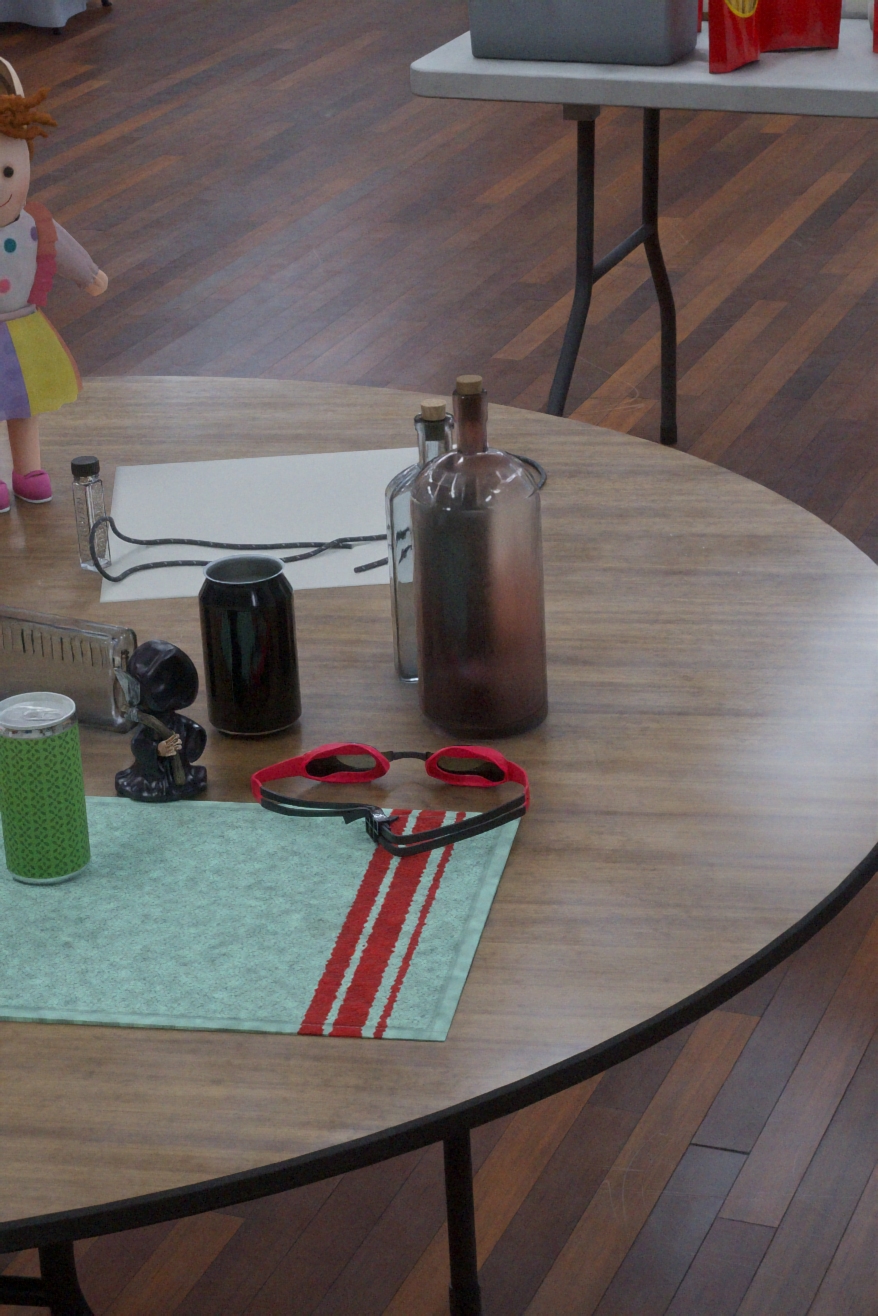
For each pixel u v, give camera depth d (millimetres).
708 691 2118
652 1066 3076
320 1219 2844
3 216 2453
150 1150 1588
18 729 1830
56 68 7748
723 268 5780
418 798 1977
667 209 6202
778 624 2227
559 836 1914
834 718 2064
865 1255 2754
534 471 2575
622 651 2193
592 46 4062
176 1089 1646
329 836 1921
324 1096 1631
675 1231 2802
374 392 2806
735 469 4726
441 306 5622
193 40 8008
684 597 2286
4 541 2476
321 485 2567
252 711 2062
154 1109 1627
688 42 4092
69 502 2558
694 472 2552
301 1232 2826
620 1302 2703
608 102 4009
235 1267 2778
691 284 5688
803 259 5815
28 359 2489
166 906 1841
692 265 5808
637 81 3983
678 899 1826
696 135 6787
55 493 2582
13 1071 1672
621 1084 3046
